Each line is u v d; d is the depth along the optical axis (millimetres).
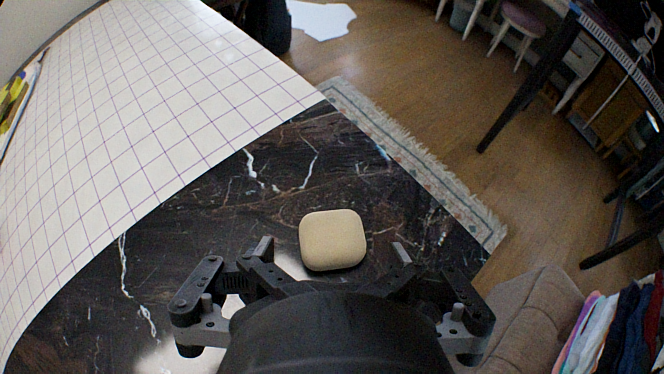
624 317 394
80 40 372
